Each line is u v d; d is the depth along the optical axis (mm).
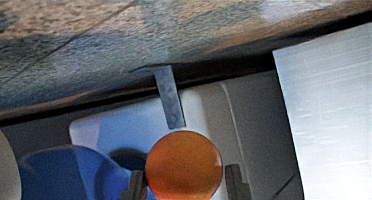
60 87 377
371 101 350
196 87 439
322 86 384
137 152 486
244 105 511
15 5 112
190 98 418
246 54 570
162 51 313
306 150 408
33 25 140
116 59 291
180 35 256
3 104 386
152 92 1140
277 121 602
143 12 169
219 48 397
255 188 489
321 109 389
